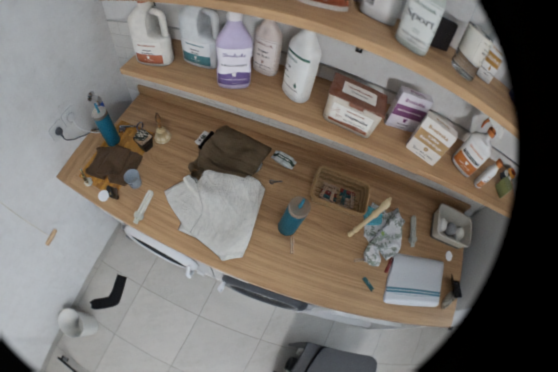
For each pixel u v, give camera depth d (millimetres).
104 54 1159
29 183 941
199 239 935
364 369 893
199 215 991
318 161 1142
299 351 1320
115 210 1014
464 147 590
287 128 1150
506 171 583
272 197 1049
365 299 778
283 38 820
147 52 857
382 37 480
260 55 814
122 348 1322
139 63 924
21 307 923
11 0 558
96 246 1603
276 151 1162
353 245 913
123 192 1063
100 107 1065
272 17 530
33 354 974
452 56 478
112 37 1147
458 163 627
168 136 1212
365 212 916
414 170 660
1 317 757
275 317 1489
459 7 412
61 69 940
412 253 858
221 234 936
